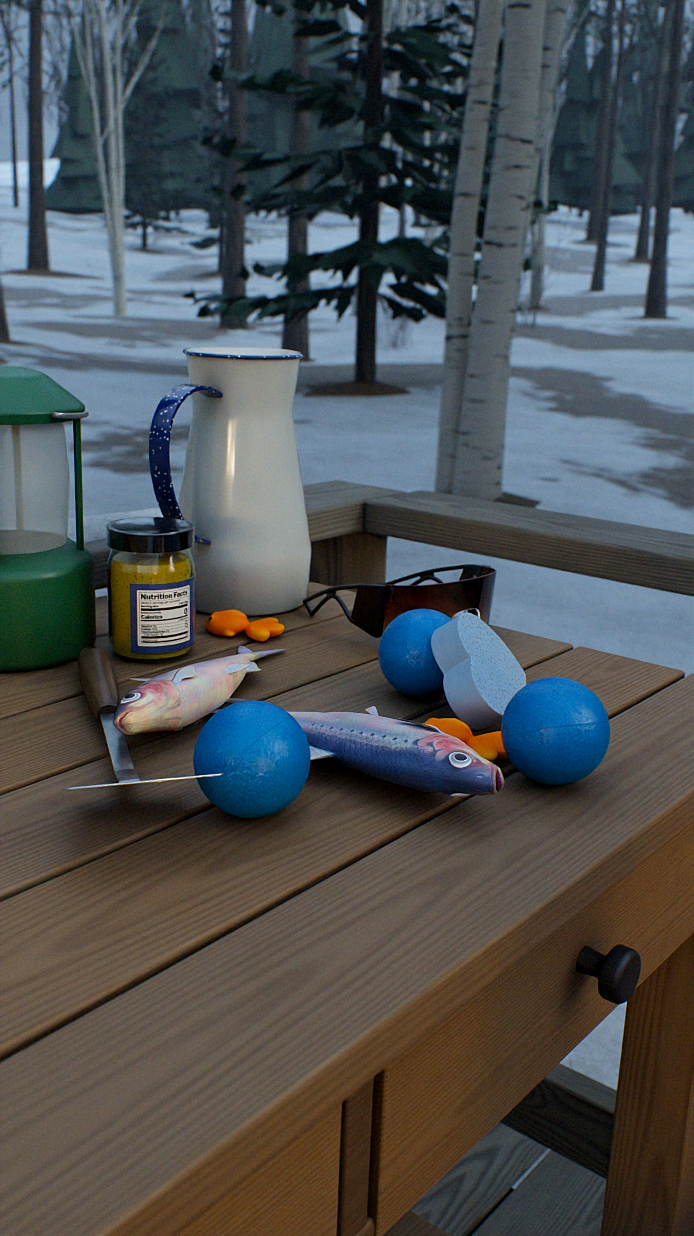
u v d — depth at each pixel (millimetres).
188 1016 462
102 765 694
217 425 978
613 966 649
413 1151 559
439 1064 562
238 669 790
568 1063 1833
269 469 986
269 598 1006
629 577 1153
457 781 626
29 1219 360
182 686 726
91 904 541
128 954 502
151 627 864
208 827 621
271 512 991
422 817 644
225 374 962
